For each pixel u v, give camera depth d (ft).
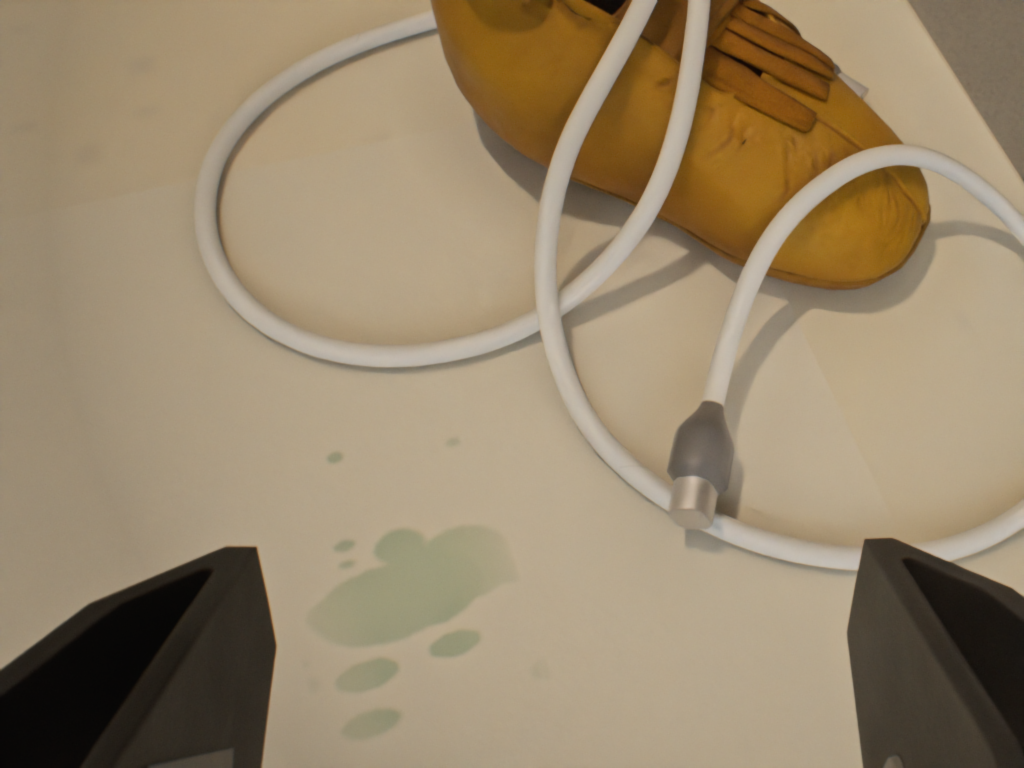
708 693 0.847
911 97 1.244
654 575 0.893
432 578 0.858
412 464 0.911
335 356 0.938
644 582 0.888
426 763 0.782
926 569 0.371
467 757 0.790
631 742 0.816
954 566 0.369
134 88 1.077
